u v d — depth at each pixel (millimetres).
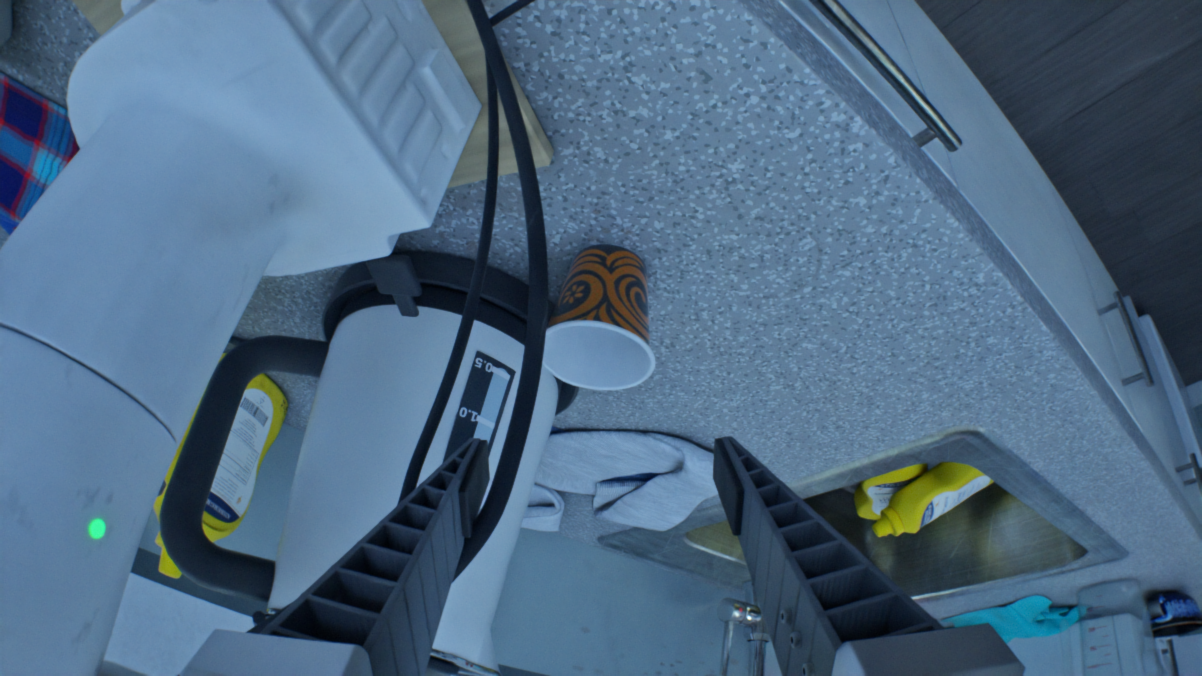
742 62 255
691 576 877
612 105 282
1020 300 342
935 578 870
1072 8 983
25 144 320
